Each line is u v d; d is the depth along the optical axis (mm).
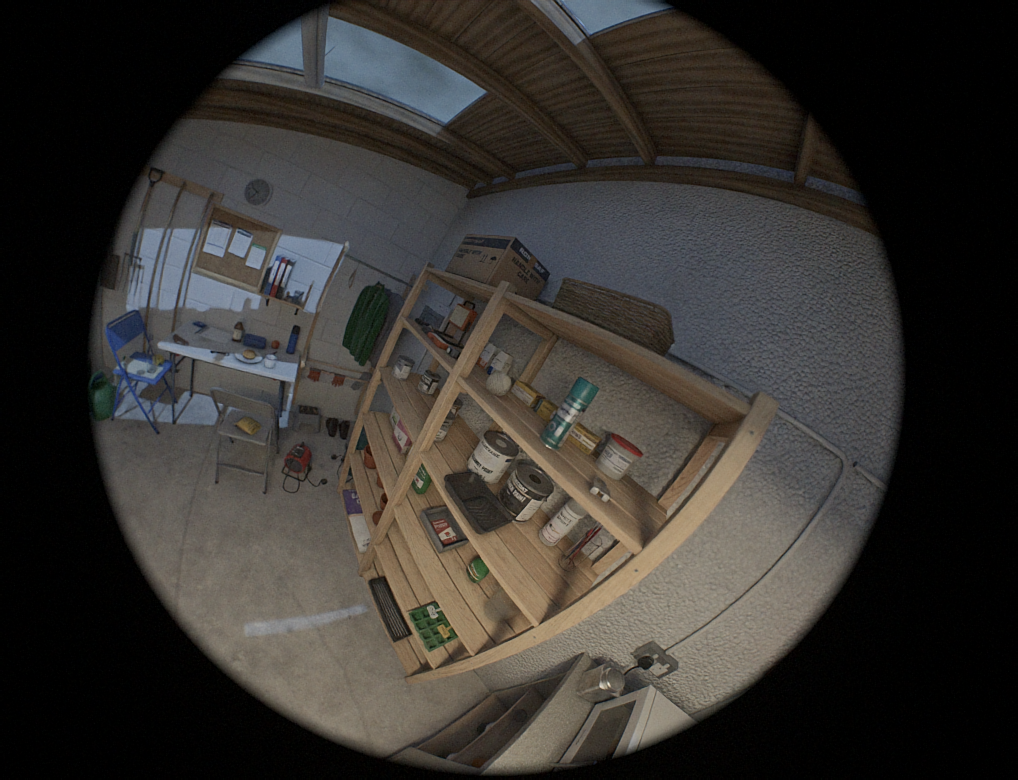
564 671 516
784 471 355
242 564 631
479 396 685
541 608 418
